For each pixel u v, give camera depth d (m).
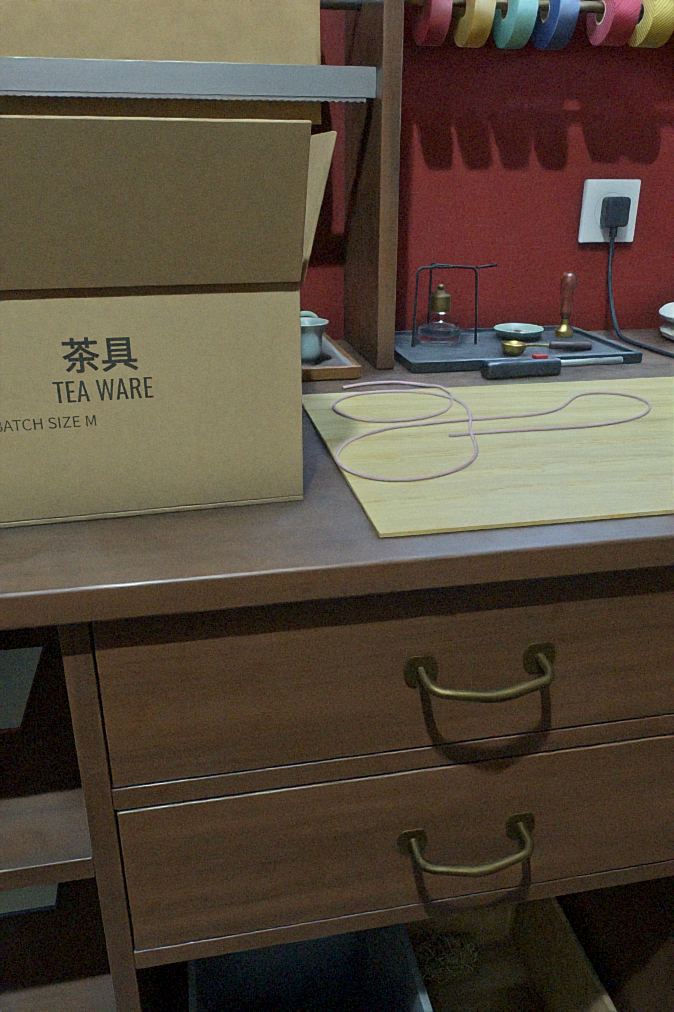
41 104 0.832
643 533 0.521
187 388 0.523
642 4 0.941
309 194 0.526
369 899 0.606
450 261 1.128
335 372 0.903
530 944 1.087
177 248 0.477
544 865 0.629
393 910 0.616
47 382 0.499
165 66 0.819
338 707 0.532
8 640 0.792
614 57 1.068
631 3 0.911
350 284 1.063
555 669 0.557
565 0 0.890
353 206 1.012
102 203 0.449
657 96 1.098
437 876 0.611
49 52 0.818
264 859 0.570
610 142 1.109
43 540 0.510
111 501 0.538
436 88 1.039
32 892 0.757
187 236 0.474
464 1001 1.066
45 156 0.425
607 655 0.561
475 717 0.559
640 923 0.847
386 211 0.889
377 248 0.909
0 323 0.480
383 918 0.617
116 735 0.506
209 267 0.491
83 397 0.508
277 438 0.551
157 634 0.485
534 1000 1.067
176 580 0.462
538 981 1.065
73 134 0.421
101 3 0.813
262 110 0.875
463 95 1.049
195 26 0.836
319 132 1.031
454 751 0.568
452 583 0.499
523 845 0.616
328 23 0.987
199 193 0.457
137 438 0.527
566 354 0.976
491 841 0.608
